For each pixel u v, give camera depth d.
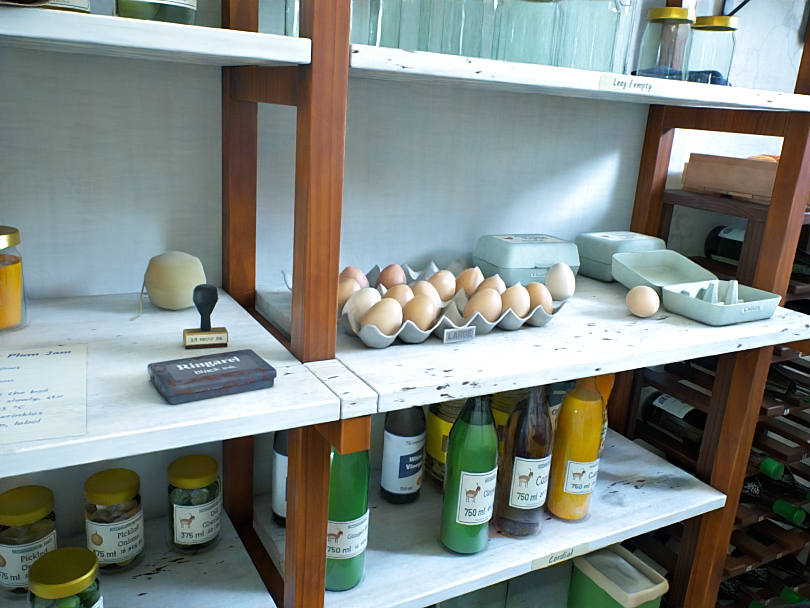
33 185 0.856
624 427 1.479
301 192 0.703
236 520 1.071
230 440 1.029
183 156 0.933
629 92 0.856
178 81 0.904
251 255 0.967
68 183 0.874
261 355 0.747
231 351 0.704
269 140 0.983
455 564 0.987
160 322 0.828
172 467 0.959
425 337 0.811
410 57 0.702
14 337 0.748
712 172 1.311
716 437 1.285
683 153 1.400
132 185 0.912
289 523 0.816
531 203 1.244
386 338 0.771
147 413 0.597
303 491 0.783
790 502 1.502
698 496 1.213
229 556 0.969
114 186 0.901
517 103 1.171
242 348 0.763
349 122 1.034
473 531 0.997
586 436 1.066
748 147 1.493
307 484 0.783
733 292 1.036
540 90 0.964
